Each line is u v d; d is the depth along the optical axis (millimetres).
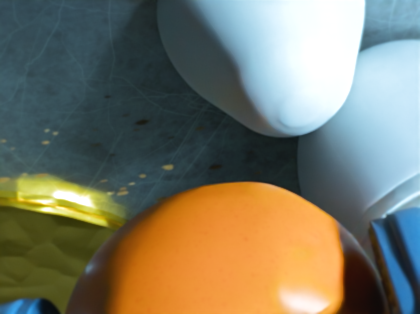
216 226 108
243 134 251
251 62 165
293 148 262
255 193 116
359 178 184
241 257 103
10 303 127
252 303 100
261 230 106
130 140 243
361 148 186
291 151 263
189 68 190
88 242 271
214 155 257
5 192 250
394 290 98
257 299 100
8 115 224
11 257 270
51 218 256
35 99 221
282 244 105
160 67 220
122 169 253
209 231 107
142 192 265
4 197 248
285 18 164
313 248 107
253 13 167
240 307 99
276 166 268
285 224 108
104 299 109
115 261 112
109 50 211
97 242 272
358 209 185
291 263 104
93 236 269
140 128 239
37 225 258
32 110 224
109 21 203
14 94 218
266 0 167
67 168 248
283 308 100
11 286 285
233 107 177
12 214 250
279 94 164
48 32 203
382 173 179
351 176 187
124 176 257
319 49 163
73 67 214
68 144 239
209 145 252
